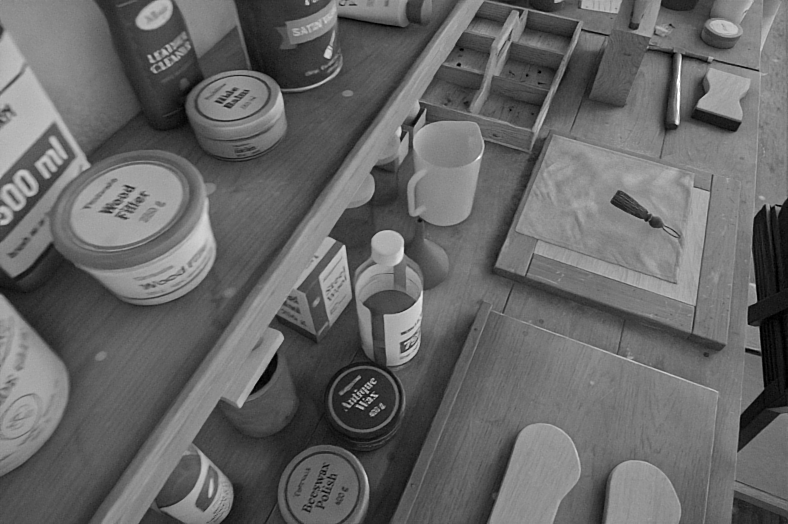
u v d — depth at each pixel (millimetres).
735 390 737
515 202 948
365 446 681
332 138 456
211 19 534
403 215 933
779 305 1063
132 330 349
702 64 1187
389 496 663
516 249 859
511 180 980
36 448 300
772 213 1274
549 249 859
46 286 370
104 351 340
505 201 950
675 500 619
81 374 331
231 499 642
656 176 950
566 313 814
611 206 910
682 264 838
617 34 994
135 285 333
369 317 650
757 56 1205
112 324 352
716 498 655
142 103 442
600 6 1332
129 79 425
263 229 398
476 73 1097
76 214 328
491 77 1085
